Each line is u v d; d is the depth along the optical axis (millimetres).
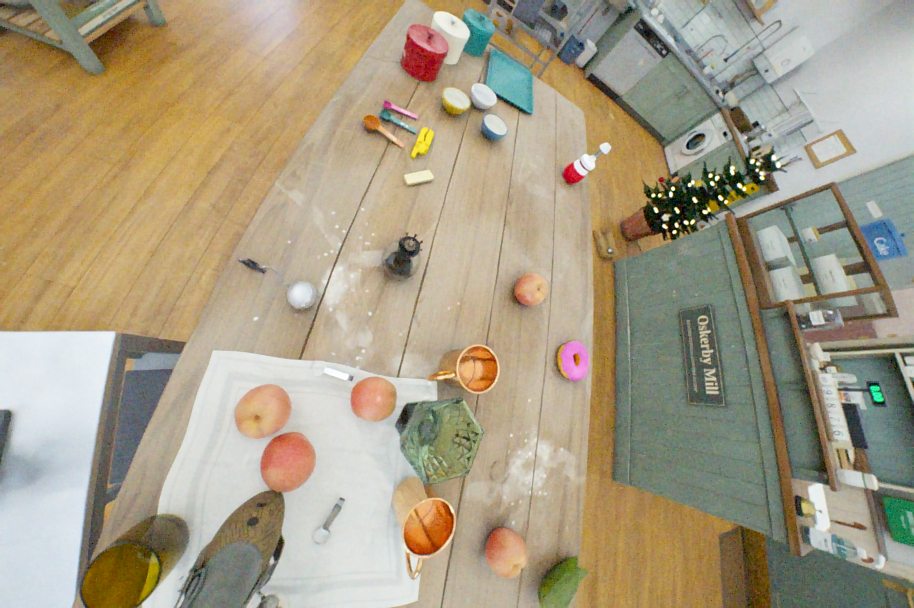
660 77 3007
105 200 891
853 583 1516
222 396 365
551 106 1028
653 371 1661
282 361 415
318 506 378
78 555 272
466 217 665
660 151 3752
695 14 2688
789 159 2643
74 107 901
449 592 417
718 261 1486
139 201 946
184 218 1010
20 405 285
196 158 1085
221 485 333
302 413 407
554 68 2936
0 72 798
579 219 876
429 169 657
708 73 3201
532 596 475
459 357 451
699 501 1190
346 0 1782
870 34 2207
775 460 994
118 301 843
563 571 481
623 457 1623
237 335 396
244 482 346
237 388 376
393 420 466
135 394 607
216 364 372
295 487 325
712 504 1140
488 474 512
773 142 2892
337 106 591
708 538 1924
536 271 719
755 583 1950
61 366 316
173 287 936
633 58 2889
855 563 1540
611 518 1544
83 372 327
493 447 533
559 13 1701
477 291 620
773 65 2735
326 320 465
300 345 435
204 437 340
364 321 494
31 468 274
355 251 522
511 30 1922
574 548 545
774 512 937
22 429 280
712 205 3177
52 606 247
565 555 531
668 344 1627
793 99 2779
